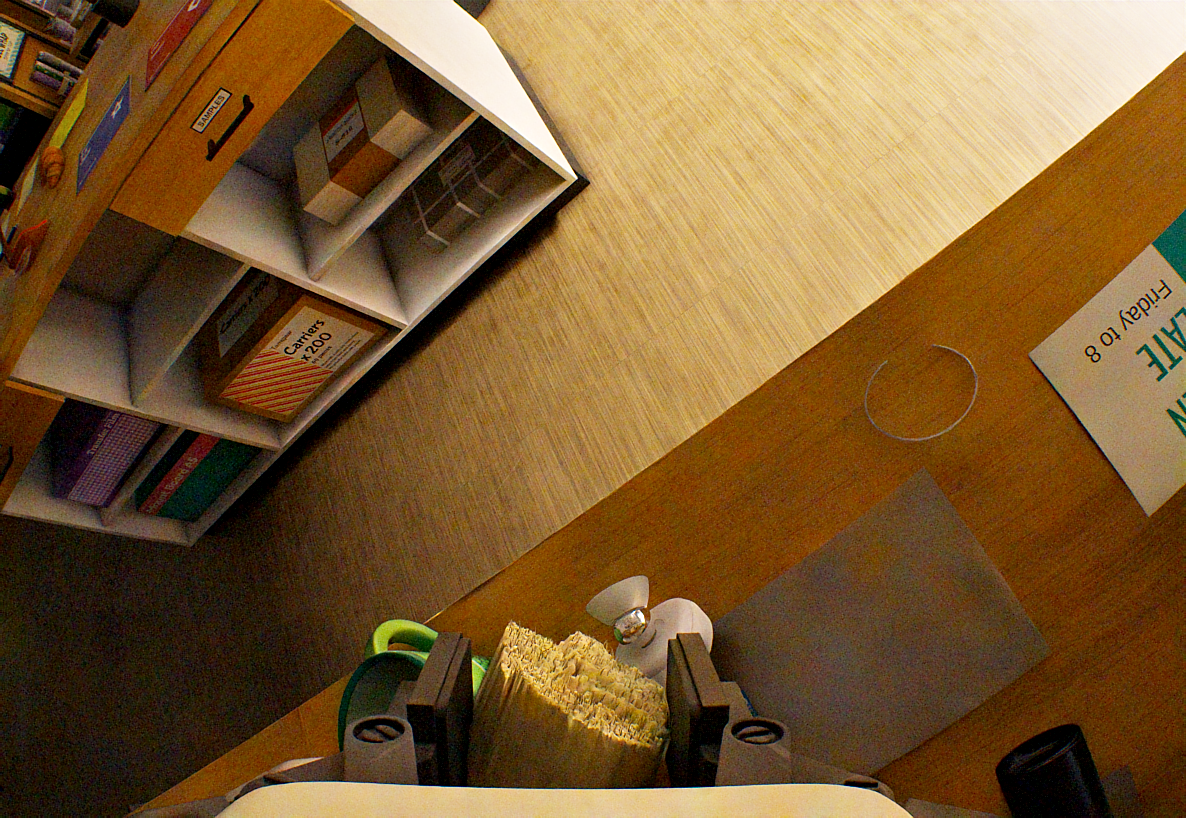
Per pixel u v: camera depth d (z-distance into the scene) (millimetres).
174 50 1160
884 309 399
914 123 1339
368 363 1890
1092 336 331
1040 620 318
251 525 2215
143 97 1197
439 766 138
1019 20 1245
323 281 1653
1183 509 288
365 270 1831
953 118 1295
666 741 172
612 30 1844
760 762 119
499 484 1703
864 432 391
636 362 1574
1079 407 328
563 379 1670
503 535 1664
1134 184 329
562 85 1895
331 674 1875
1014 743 309
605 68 1824
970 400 362
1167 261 312
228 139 1231
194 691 2227
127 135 1190
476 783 159
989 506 345
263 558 2145
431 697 139
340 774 124
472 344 1852
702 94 1637
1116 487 311
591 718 146
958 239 383
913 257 1291
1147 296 317
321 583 1971
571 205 1777
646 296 1598
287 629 2014
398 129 1453
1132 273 323
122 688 2523
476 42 1764
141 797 2323
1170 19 1047
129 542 2685
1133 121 333
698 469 441
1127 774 271
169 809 109
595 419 1599
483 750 159
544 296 1757
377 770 117
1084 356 331
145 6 1411
